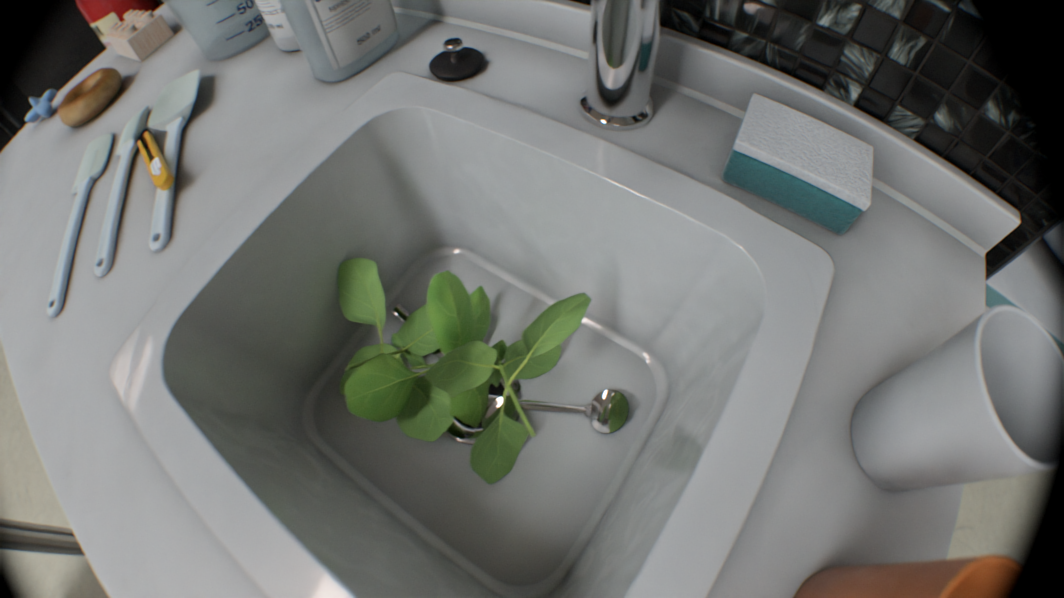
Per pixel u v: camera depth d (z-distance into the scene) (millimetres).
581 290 362
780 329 202
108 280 273
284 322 318
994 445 101
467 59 324
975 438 108
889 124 228
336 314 366
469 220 383
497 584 302
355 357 378
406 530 308
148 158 312
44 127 430
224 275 255
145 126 363
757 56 257
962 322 205
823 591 141
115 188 311
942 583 85
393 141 320
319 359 372
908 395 146
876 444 165
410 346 380
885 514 168
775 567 166
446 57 328
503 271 415
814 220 238
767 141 228
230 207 287
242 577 181
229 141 324
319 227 307
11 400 1231
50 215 326
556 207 300
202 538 189
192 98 339
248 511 184
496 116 283
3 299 285
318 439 360
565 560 307
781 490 181
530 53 334
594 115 285
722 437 183
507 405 357
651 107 286
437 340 301
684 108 293
